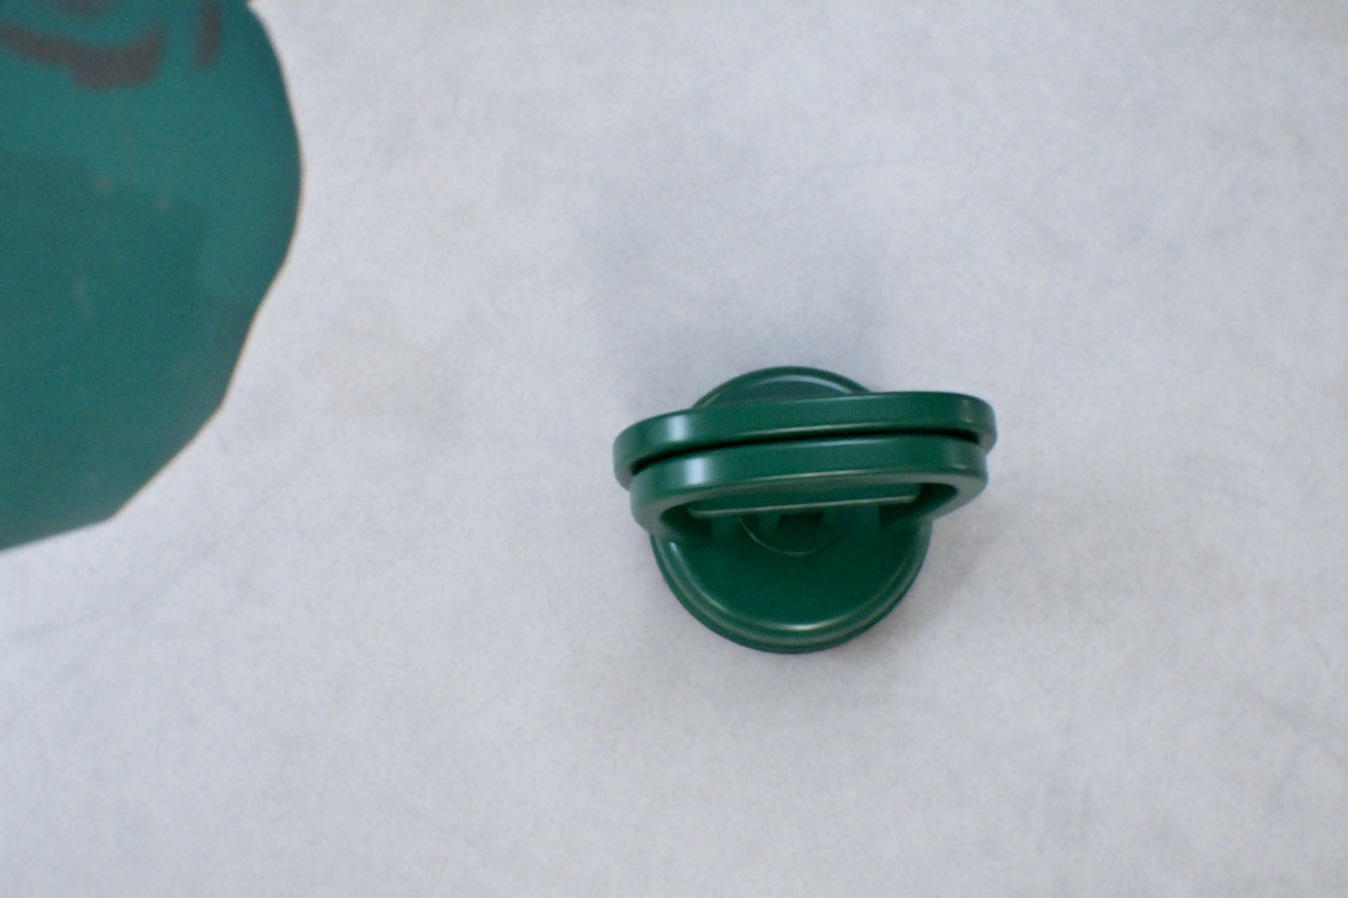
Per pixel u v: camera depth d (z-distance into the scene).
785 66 0.250
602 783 0.212
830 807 0.208
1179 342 0.229
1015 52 0.249
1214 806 0.204
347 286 0.241
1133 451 0.223
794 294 0.236
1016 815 0.206
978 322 0.232
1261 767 0.205
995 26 0.251
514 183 0.246
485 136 0.249
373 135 0.251
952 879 0.204
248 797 0.214
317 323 0.239
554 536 0.225
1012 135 0.243
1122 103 0.244
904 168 0.242
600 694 0.216
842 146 0.244
